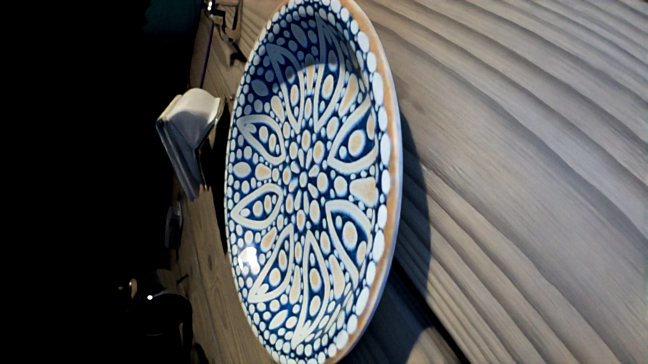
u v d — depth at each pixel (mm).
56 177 1671
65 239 1493
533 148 91
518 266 93
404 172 139
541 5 86
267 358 246
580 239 75
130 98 2608
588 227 73
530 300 88
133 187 2071
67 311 1268
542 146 88
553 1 82
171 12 545
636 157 60
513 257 95
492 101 105
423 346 124
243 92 239
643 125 58
